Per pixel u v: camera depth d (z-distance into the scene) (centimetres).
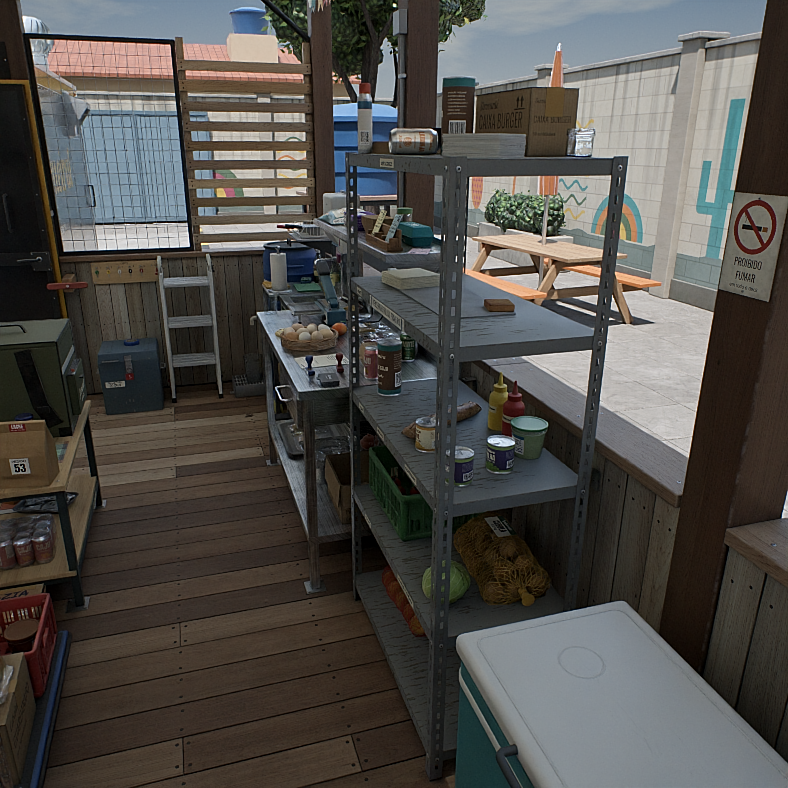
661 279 812.7
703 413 140.2
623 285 684.1
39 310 450.4
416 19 282.6
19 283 442.7
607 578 182.4
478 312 181.4
